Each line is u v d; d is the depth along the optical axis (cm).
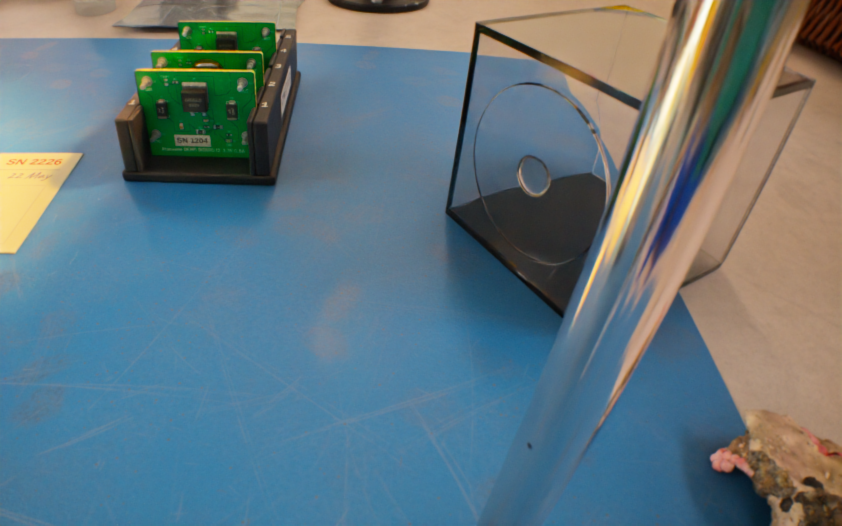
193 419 14.9
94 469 13.7
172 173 23.9
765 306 18.7
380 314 18.2
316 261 20.2
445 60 36.1
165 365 16.4
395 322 17.9
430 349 17.0
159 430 14.6
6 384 15.6
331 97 31.2
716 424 14.7
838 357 16.7
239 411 15.2
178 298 18.6
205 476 13.6
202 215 22.3
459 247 20.9
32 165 25.2
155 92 23.1
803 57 41.3
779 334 17.6
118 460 13.9
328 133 27.8
